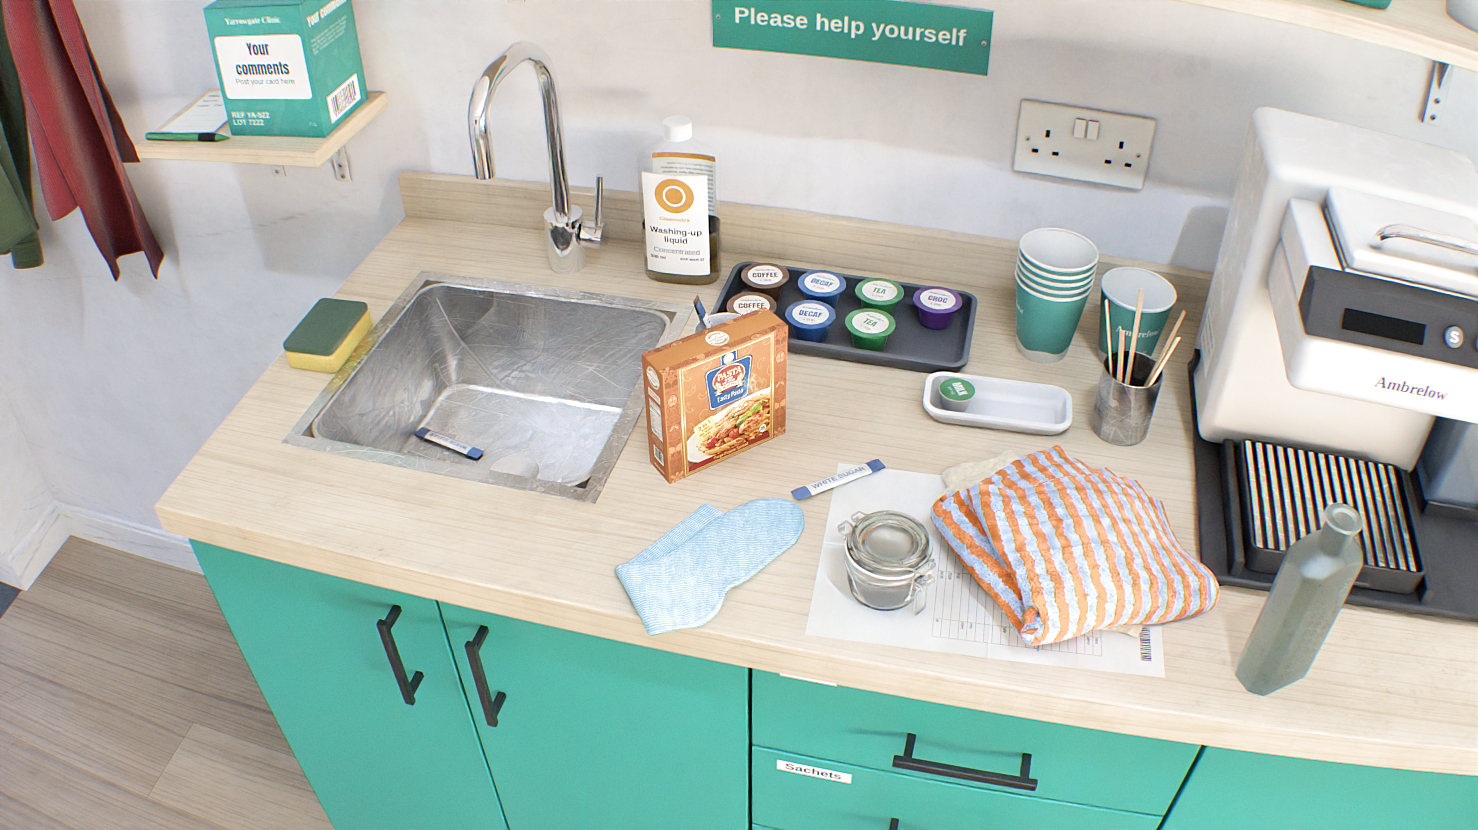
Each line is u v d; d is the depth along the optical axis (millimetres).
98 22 1385
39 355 1913
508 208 1403
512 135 1355
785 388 1075
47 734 1869
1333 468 988
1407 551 903
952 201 1262
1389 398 799
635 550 997
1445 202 834
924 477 1060
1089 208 1219
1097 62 1109
